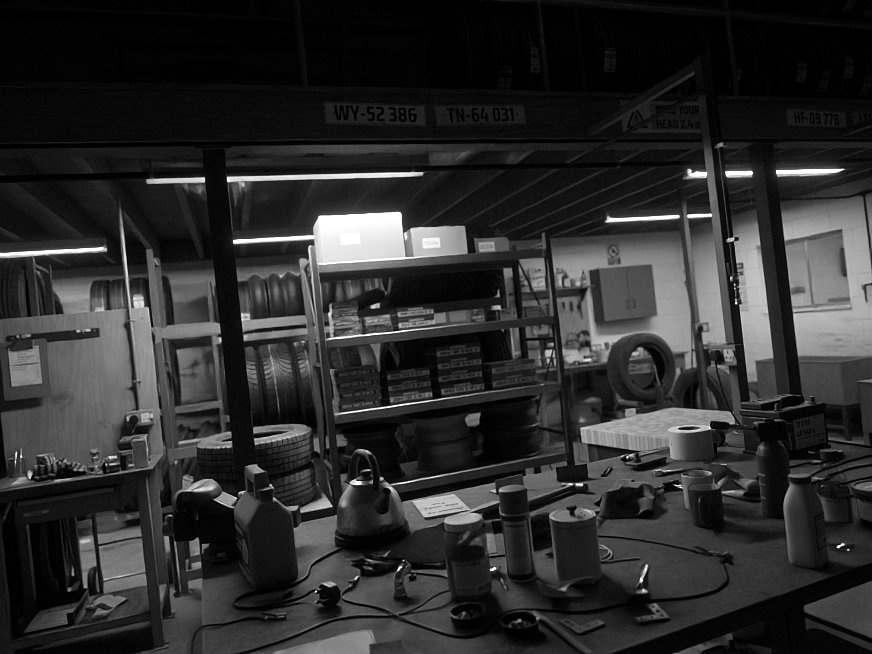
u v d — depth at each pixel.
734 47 4.197
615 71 3.904
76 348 3.494
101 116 2.709
